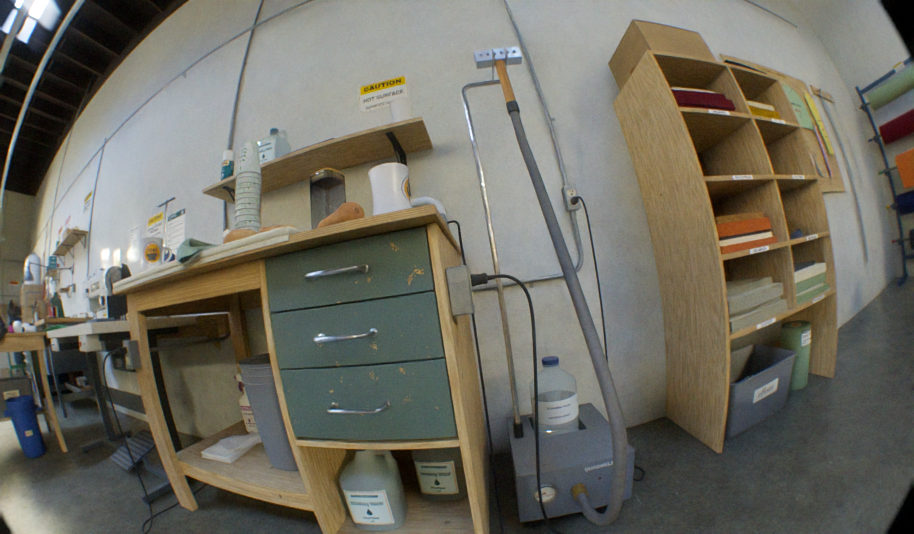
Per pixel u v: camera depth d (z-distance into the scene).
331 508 0.630
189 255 0.580
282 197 1.308
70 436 0.735
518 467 0.677
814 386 0.625
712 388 0.744
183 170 1.428
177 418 1.349
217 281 0.638
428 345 0.570
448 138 1.229
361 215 0.599
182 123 1.470
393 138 1.085
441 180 1.222
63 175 1.993
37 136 1.617
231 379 1.298
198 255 0.580
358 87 1.294
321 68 1.336
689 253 0.856
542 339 1.143
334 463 0.722
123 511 0.443
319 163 1.169
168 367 1.369
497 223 1.187
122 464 0.690
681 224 0.878
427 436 0.560
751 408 0.685
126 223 1.508
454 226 1.205
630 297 1.109
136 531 0.386
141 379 0.676
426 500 0.760
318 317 0.599
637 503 0.614
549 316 1.144
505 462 1.051
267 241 0.555
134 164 1.543
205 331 1.180
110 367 1.491
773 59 1.006
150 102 1.586
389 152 1.203
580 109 1.170
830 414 0.418
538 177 0.727
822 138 0.908
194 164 1.415
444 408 0.560
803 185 0.731
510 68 1.217
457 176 1.215
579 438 0.753
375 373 0.579
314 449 0.654
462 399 0.563
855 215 0.858
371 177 0.602
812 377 0.688
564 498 0.619
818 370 0.674
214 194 1.166
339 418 0.583
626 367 1.094
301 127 1.321
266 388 0.750
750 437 0.635
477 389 1.027
